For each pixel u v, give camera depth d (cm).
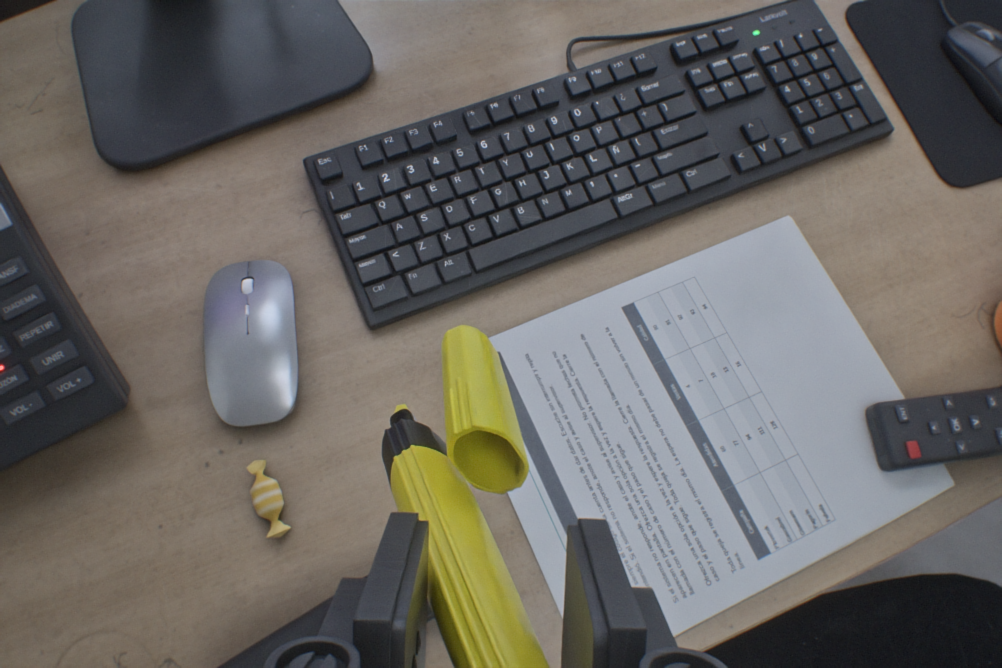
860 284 54.2
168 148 53.3
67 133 54.7
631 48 60.6
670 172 54.7
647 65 57.1
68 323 42.6
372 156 52.8
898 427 48.5
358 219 51.3
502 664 11.7
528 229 52.2
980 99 60.8
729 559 46.7
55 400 43.0
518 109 55.0
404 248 50.9
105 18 57.0
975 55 59.7
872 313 53.5
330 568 45.2
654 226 54.9
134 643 43.0
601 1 62.2
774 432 49.8
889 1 64.1
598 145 55.0
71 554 44.5
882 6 63.8
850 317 53.1
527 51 59.9
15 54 57.0
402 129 54.3
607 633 10.4
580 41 59.5
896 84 60.7
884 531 48.0
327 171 52.1
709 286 53.3
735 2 63.1
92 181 53.4
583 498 47.4
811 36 59.3
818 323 52.8
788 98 57.3
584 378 50.3
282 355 47.4
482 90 58.3
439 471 16.8
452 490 16.2
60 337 42.6
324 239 52.9
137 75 55.3
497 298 52.1
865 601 72.6
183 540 45.2
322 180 52.2
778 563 46.8
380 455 47.7
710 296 53.0
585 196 53.4
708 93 56.8
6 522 44.9
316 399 48.8
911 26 63.2
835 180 57.3
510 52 59.7
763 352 51.8
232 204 53.4
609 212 53.1
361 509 46.5
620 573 11.7
